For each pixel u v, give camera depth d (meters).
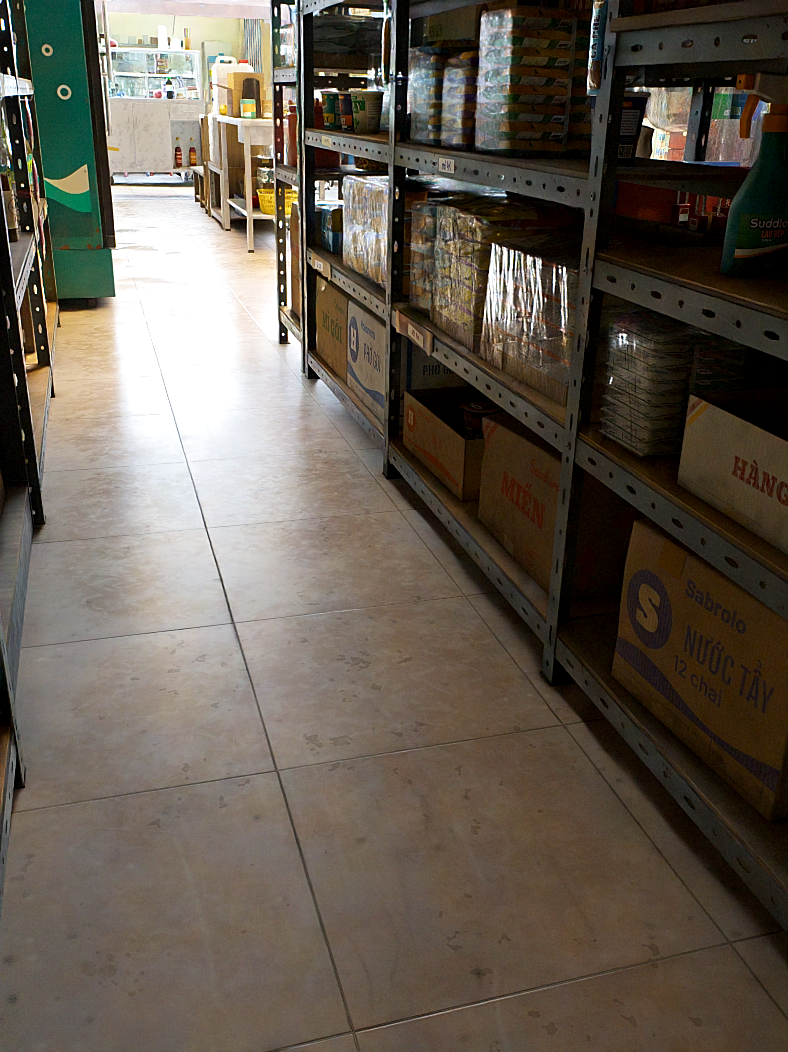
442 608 1.882
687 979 1.095
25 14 3.889
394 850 1.272
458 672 1.672
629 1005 1.061
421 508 2.341
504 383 1.728
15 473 2.115
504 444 1.846
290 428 2.882
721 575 1.215
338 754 1.455
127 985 1.069
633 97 1.496
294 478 2.505
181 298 4.678
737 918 1.179
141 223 7.338
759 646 1.160
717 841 1.208
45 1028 1.018
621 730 1.422
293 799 1.359
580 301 1.415
